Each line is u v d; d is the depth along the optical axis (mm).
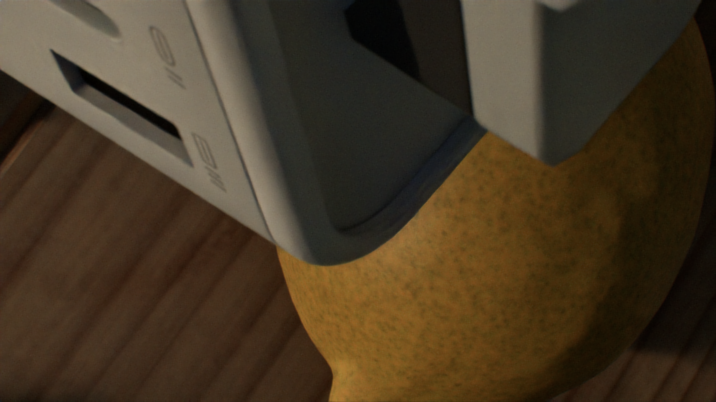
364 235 84
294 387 239
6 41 86
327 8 68
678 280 259
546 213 178
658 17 67
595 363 196
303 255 79
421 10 61
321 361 241
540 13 54
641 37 66
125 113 83
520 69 59
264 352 239
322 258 81
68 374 230
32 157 231
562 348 187
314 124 74
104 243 233
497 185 177
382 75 77
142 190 236
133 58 71
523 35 56
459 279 179
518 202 177
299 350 240
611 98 68
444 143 90
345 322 193
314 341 209
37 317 230
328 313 195
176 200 237
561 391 202
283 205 74
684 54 190
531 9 53
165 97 73
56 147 233
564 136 65
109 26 72
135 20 67
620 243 182
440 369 189
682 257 200
